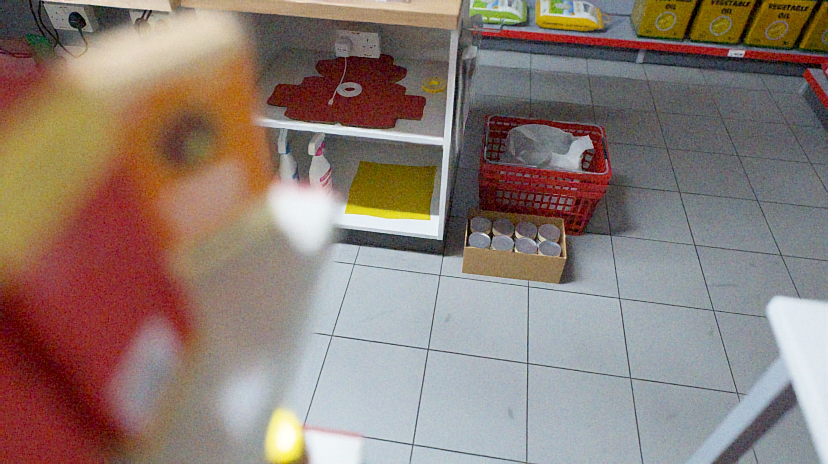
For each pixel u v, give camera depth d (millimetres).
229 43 249
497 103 2672
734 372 1638
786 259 1970
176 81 239
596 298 1828
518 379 1609
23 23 2091
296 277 306
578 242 2011
